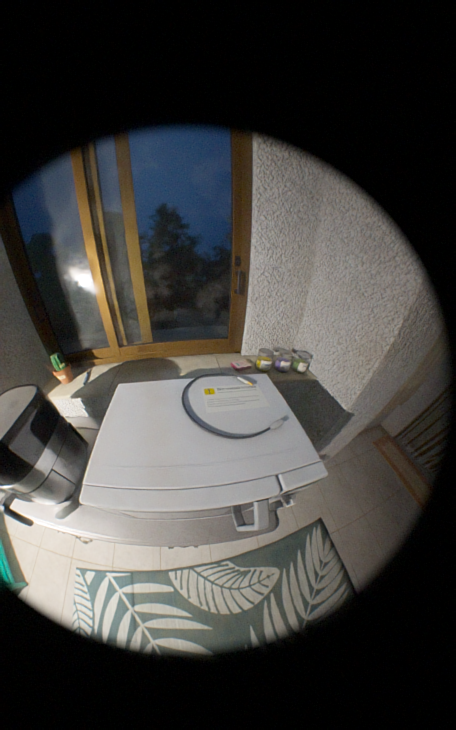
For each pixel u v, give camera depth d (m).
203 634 0.318
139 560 0.658
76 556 0.616
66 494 0.339
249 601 0.435
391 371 0.317
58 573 0.500
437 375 0.560
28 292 0.478
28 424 0.256
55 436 0.338
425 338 0.220
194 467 0.238
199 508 0.190
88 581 0.506
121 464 0.243
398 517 0.493
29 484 0.238
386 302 0.231
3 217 0.237
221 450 0.259
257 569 0.574
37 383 0.611
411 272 0.140
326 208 0.279
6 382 0.430
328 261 0.382
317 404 0.599
